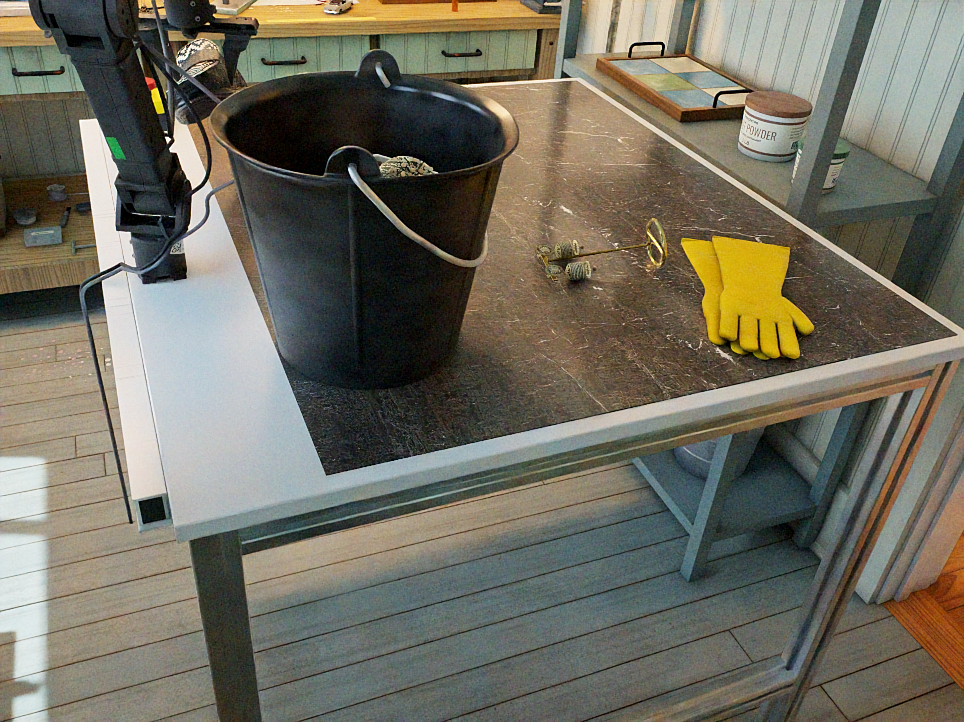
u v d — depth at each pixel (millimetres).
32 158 2978
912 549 1861
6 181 2932
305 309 889
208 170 1009
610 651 1795
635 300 1152
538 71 2740
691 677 1757
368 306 871
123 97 933
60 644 1717
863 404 1829
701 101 1848
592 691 1714
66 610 1783
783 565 2024
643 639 1825
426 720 1638
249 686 948
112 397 2353
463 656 1760
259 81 2434
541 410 944
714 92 1906
